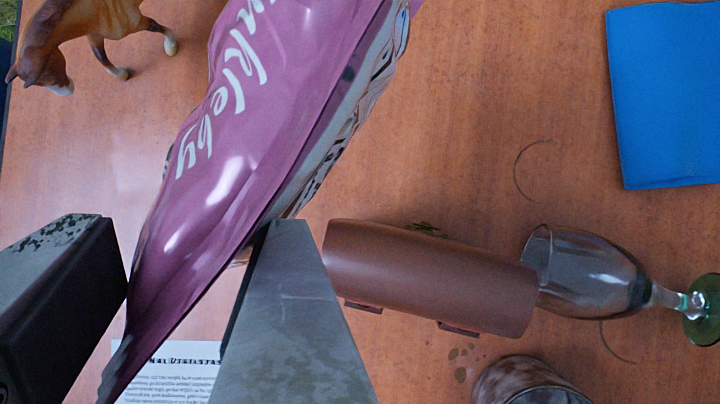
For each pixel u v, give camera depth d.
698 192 0.437
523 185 0.444
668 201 0.438
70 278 0.084
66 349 0.083
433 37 0.450
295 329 0.069
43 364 0.077
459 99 0.448
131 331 0.091
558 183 0.443
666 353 0.436
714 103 0.423
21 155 0.467
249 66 0.098
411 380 0.446
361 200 0.451
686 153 0.414
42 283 0.080
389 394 0.447
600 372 0.438
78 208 0.464
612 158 0.441
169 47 0.452
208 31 0.460
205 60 0.460
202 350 0.455
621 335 0.438
